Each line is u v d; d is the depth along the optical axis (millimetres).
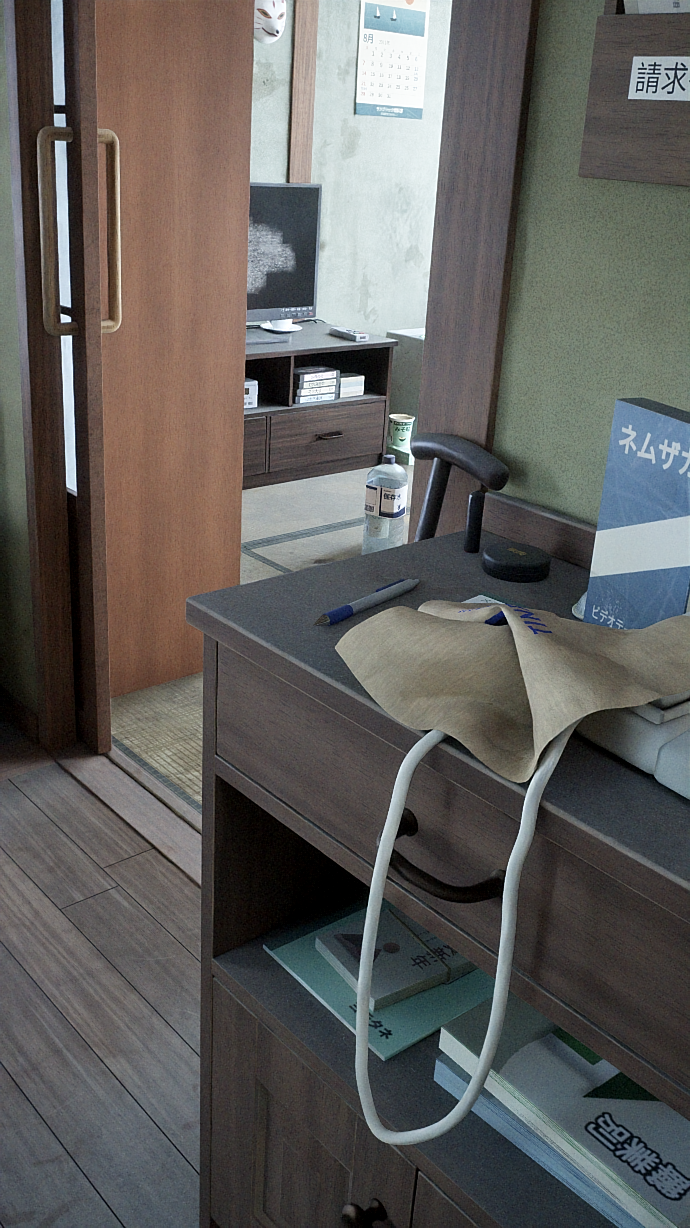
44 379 1906
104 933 1696
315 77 3966
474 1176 855
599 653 707
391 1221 927
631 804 679
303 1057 977
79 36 1683
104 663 2100
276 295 3847
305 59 3915
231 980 1046
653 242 961
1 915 1719
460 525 1191
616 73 873
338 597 956
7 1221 1237
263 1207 1116
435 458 1160
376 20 4063
